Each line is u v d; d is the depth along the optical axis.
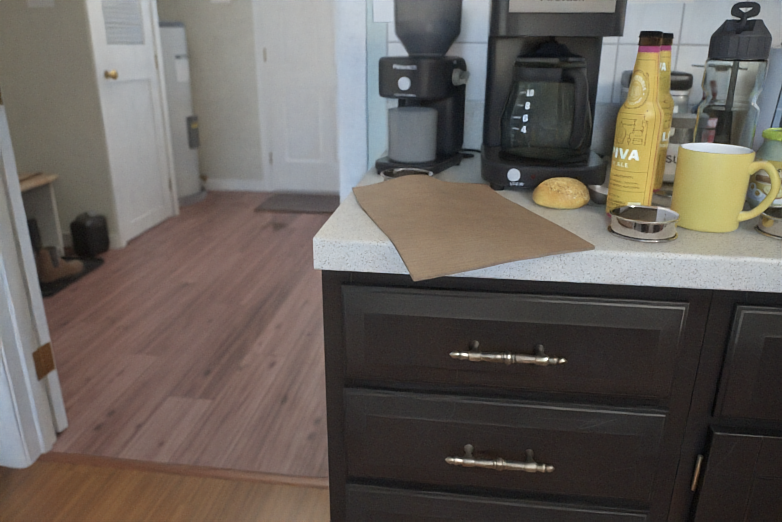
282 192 4.864
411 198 0.858
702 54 1.165
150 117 3.844
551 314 0.725
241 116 4.736
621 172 0.772
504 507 0.830
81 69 3.228
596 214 0.818
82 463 1.746
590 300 0.720
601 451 0.774
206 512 1.573
